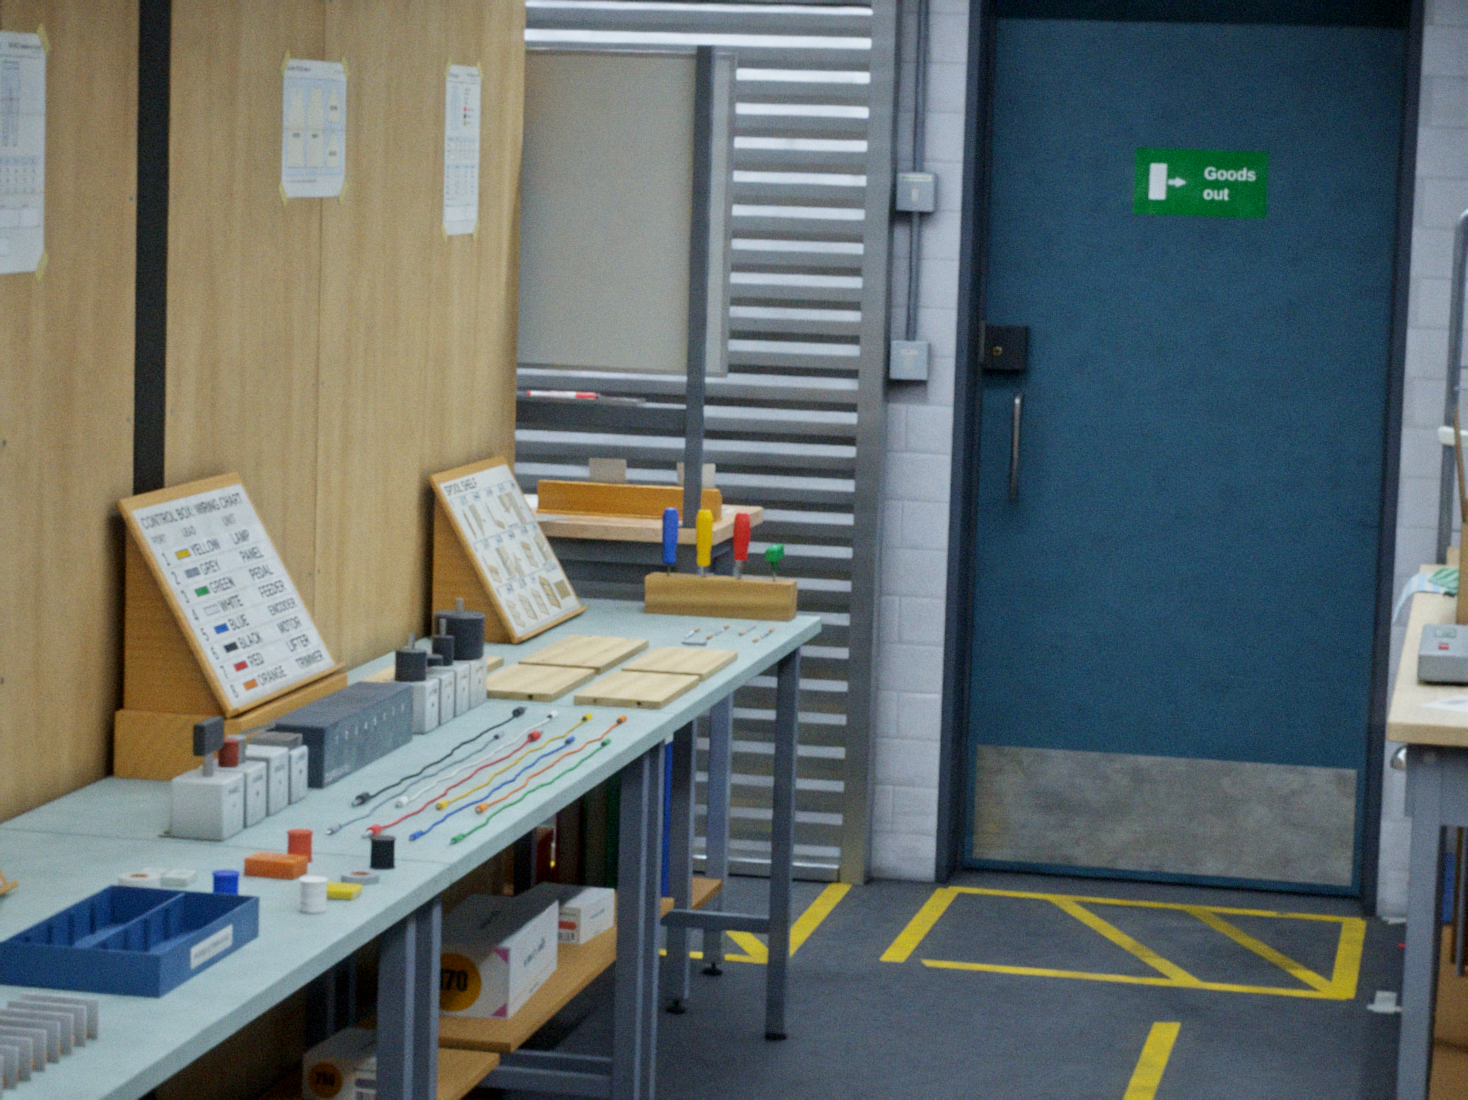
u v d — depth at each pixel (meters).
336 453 5.674
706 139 6.596
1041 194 8.068
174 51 4.889
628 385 8.099
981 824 8.251
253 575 5.033
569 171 6.690
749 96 7.989
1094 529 8.123
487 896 6.104
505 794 4.746
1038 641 8.178
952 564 8.030
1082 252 8.062
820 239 7.982
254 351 5.272
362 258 5.749
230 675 4.788
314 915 3.983
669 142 6.643
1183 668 8.112
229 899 3.868
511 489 6.503
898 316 7.999
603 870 6.912
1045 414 8.119
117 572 4.791
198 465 5.069
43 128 4.464
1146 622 8.119
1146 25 7.977
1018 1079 6.427
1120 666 8.143
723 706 7.084
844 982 7.126
